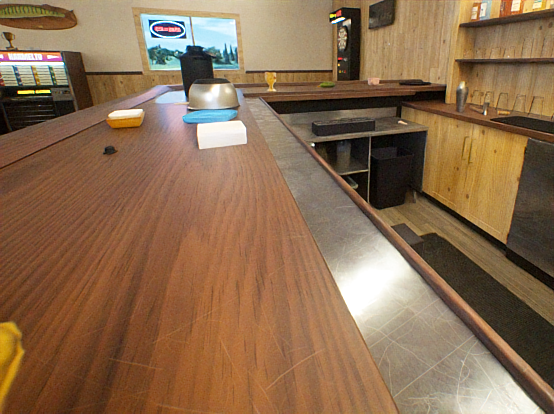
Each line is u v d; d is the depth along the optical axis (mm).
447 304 286
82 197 453
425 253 1872
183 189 482
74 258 312
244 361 204
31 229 366
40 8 4068
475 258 1831
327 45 5949
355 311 277
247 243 338
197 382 191
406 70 3598
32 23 4138
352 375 195
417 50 3351
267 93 2095
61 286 273
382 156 2562
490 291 1562
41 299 257
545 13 1792
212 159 633
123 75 4737
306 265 301
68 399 181
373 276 322
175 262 306
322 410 175
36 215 400
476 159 1973
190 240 344
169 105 1444
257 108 1523
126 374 196
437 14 2980
